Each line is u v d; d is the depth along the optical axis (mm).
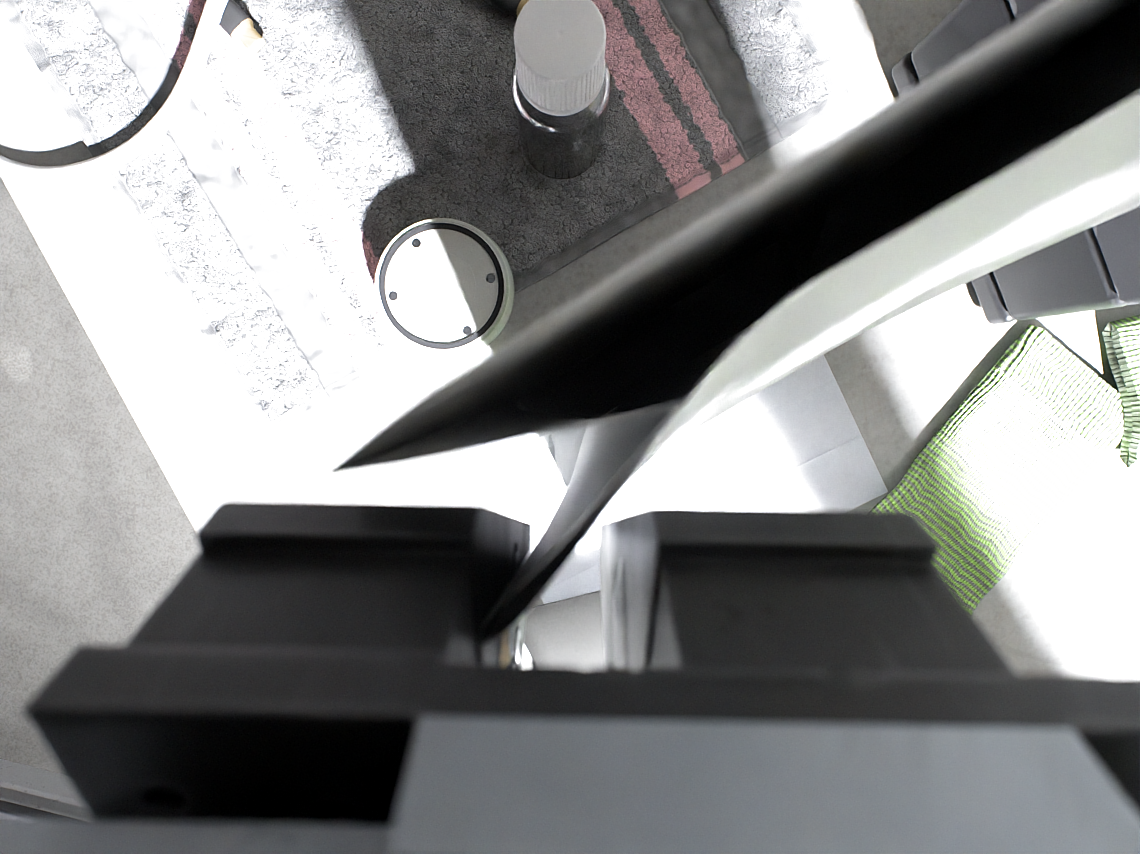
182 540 1228
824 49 288
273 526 56
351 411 305
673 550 56
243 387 301
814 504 306
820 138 294
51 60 290
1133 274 215
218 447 307
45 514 1226
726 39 288
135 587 1235
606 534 125
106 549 1230
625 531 86
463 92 290
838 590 53
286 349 299
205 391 305
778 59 288
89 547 1230
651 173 292
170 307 302
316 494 308
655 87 289
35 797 303
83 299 302
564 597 310
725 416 303
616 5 287
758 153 292
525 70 207
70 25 289
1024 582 309
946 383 302
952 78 56
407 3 287
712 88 289
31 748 1261
